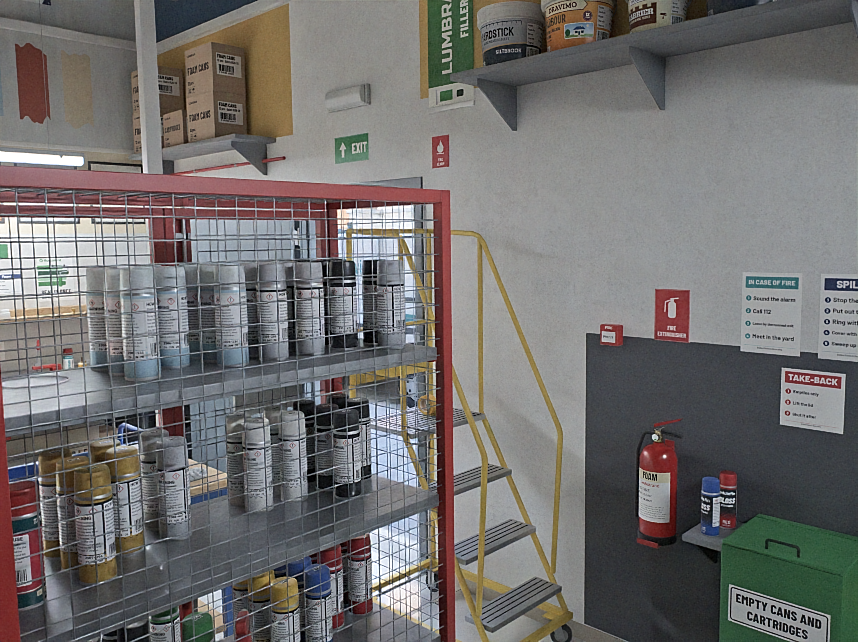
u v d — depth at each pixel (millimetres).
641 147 3016
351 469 1772
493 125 3533
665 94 2927
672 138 2921
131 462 1467
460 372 3811
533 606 3191
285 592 1660
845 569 2324
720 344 2854
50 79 5260
